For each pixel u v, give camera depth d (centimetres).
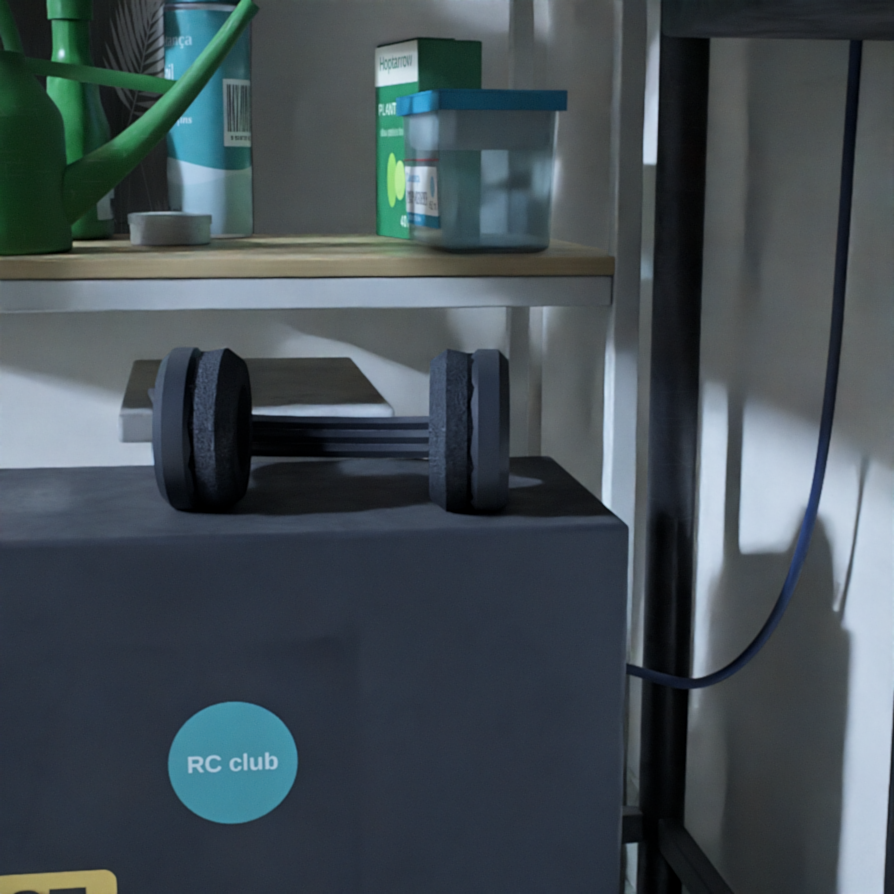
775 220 90.4
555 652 74.6
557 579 74.0
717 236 100.5
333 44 143.7
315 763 73.9
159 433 72.8
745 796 97.8
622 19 97.1
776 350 90.8
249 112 120.9
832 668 83.8
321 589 72.5
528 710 75.0
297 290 97.0
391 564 72.7
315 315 147.8
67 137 114.2
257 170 144.6
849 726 81.8
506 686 74.6
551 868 76.6
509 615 74.0
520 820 75.9
